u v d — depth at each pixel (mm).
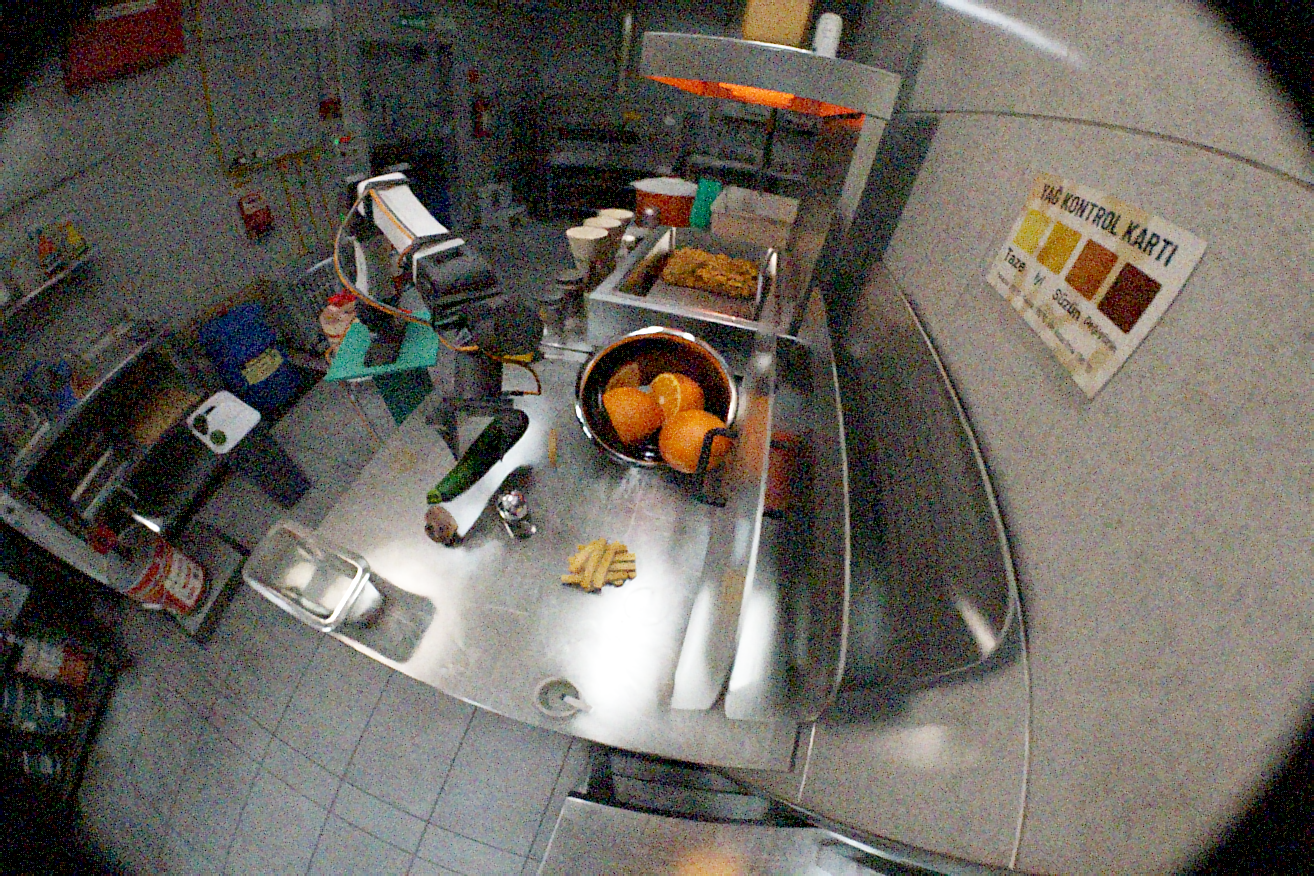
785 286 870
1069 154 165
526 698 377
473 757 854
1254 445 56
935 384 270
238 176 1218
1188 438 95
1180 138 64
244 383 1508
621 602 477
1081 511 160
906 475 279
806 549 296
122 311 912
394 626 412
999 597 146
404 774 764
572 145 3164
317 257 1852
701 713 382
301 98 1295
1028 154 216
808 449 376
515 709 366
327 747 756
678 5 2398
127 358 750
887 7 527
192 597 868
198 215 1136
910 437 287
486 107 2700
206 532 1139
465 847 626
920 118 443
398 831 614
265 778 595
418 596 446
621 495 593
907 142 502
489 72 2607
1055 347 203
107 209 631
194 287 1295
